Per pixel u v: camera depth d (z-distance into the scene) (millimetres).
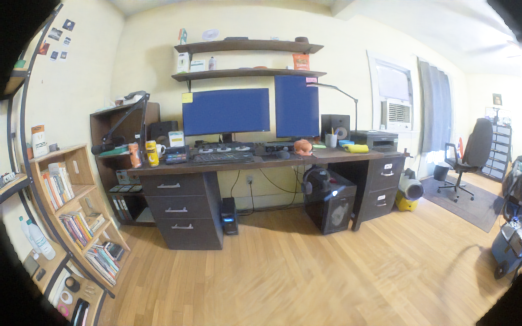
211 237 1039
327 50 1456
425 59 1582
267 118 1286
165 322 387
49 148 440
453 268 522
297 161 933
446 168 1891
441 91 1843
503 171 1239
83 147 654
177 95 1339
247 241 1225
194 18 1116
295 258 1026
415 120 1871
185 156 943
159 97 1306
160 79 1258
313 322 488
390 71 1664
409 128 1843
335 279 792
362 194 1166
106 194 1102
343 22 1372
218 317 515
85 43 528
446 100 1847
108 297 381
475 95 1904
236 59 1347
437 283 479
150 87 1257
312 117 1324
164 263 876
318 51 1446
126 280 602
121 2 548
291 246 1159
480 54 881
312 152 1090
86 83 768
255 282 811
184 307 541
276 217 1575
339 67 1528
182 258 965
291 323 495
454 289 343
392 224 1265
